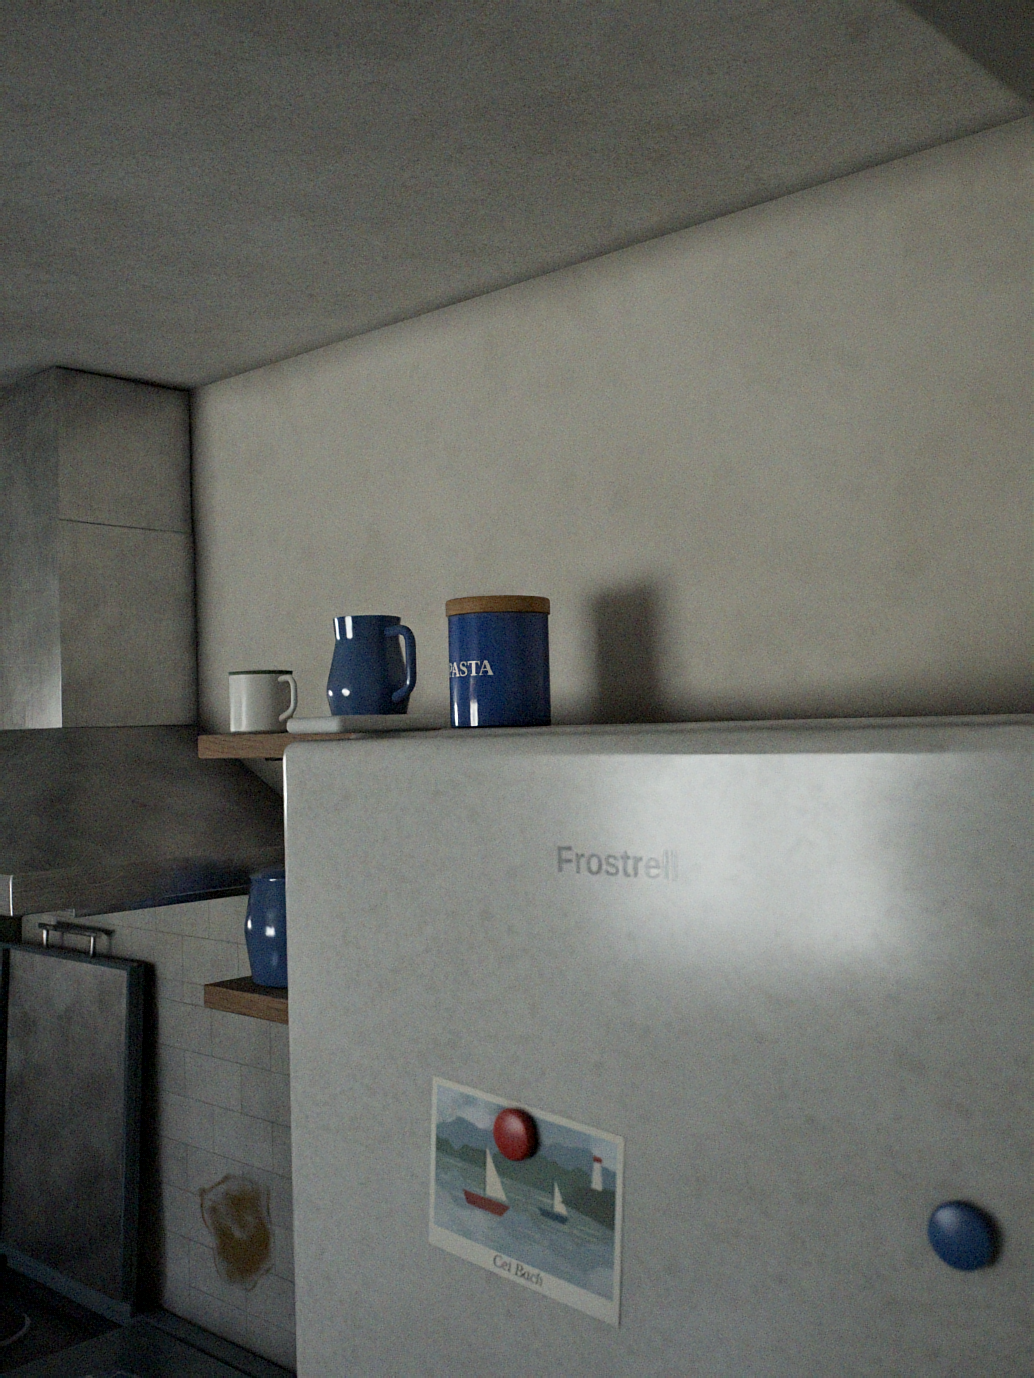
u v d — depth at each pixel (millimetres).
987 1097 592
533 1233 773
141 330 1817
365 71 1118
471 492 1721
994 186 1258
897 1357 621
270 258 1554
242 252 1532
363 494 1863
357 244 1516
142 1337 2083
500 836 791
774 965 665
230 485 2072
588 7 1027
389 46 1078
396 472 1817
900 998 620
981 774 594
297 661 1962
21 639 2034
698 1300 696
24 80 1117
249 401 2039
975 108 1217
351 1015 882
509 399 1676
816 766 649
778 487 1416
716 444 1468
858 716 1354
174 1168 2165
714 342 1470
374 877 866
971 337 1273
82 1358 2018
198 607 2131
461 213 1433
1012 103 1209
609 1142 735
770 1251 667
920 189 1308
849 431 1360
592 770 744
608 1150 736
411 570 1797
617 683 1562
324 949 900
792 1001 658
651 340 1527
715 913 689
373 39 1066
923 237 1306
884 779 625
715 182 1369
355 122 1211
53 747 1886
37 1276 2378
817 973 649
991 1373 591
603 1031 739
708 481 1475
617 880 732
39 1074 2372
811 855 651
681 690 1500
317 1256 906
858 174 1352
